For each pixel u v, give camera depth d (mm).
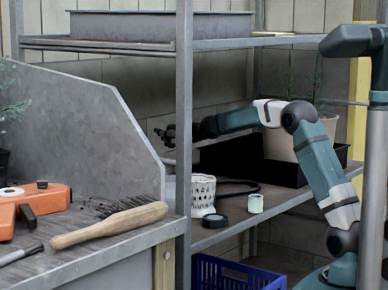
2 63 1501
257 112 1818
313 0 2738
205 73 2646
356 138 2739
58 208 1375
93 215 1361
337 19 2688
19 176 1651
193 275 2425
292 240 2971
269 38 1785
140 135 1388
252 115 1835
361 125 2766
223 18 1752
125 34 1682
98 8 2124
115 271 1241
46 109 1553
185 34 1433
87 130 1481
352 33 1345
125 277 1267
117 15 1687
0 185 1526
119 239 1219
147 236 1261
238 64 2836
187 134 1481
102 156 1464
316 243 2900
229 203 2015
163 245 1336
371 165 1402
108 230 1212
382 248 1447
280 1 2830
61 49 1681
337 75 2723
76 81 1478
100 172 1476
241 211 1934
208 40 1558
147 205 1291
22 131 1618
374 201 1413
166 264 1352
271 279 2222
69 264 1102
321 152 1682
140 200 1415
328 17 2710
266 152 2269
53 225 1295
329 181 1656
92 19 1738
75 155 1517
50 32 1975
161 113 2450
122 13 1677
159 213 1314
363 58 2696
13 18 1765
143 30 1647
